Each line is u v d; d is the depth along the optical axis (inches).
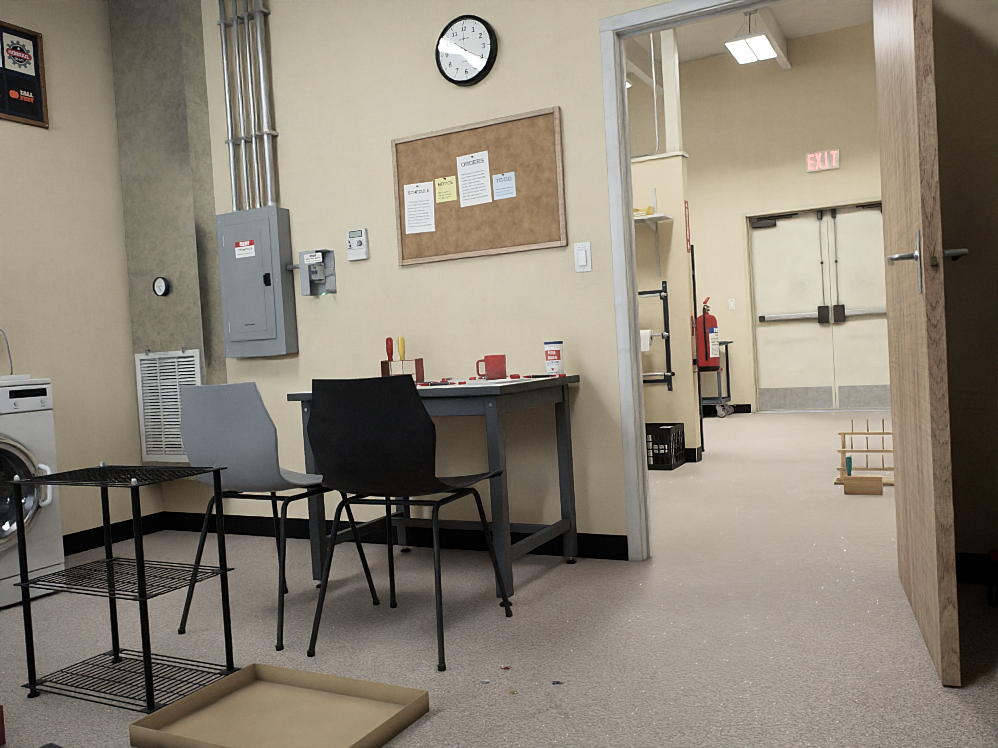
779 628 96.51
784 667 85.19
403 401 90.97
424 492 94.15
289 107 156.24
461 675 88.15
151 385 168.83
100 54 168.54
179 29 160.49
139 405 170.71
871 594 106.80
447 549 144.87
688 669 86.15
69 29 162.68
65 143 161.01
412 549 146.42
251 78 157.59
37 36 156.04
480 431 141.26
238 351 160.29
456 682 86.37
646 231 231.24
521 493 138.34
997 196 105.17
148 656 80.62
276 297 155.20
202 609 117.75
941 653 78.00
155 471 90.67
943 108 107.35
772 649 90.23
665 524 154.27
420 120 143.32
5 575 123.45
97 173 166.91
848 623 96.80
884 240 110.14
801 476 196.65
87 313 163.77
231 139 160.11
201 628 109.22
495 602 112.88
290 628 107.05
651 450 227.08
